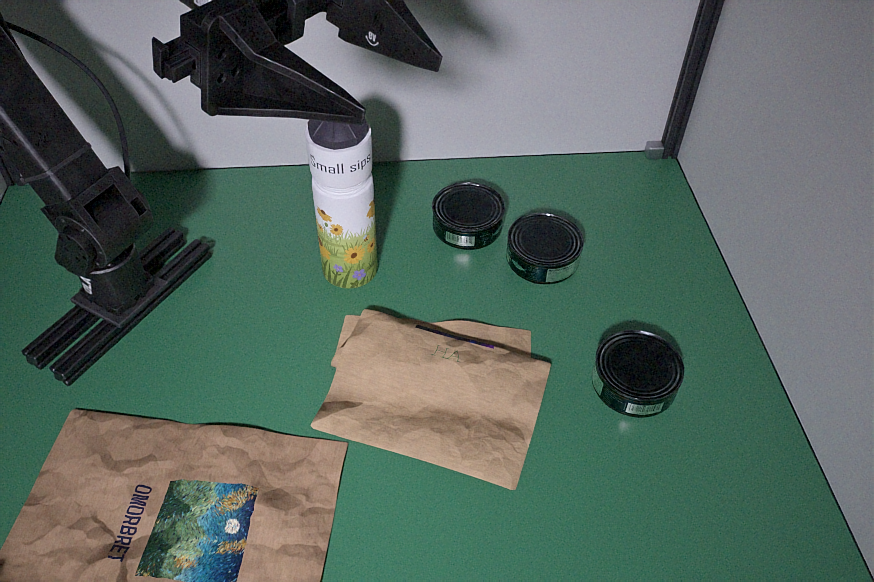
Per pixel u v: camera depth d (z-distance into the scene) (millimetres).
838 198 678
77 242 707
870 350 645
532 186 992
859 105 642
